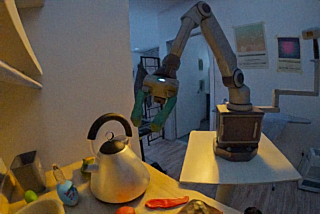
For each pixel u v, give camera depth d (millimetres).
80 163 594
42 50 440
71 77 560
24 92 411
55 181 438
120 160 379
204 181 426
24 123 421
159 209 346
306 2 692
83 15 535
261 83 1419
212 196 1286
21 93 402
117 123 768
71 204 314
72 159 594
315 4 616
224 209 311
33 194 291
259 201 1039
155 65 2592
